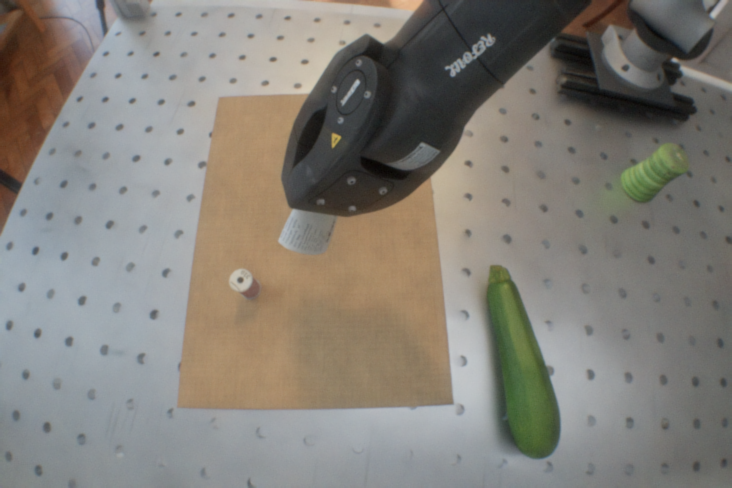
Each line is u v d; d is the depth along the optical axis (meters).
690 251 0.425
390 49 0.189
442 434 0.353
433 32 0.164
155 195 0.453
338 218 0.430
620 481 0.333
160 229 0.428
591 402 0.362
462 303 0.400
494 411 0.360
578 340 0.386
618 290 0.414
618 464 0.339
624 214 0.442
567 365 0.376
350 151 0.199
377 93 0.181
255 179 0.448
